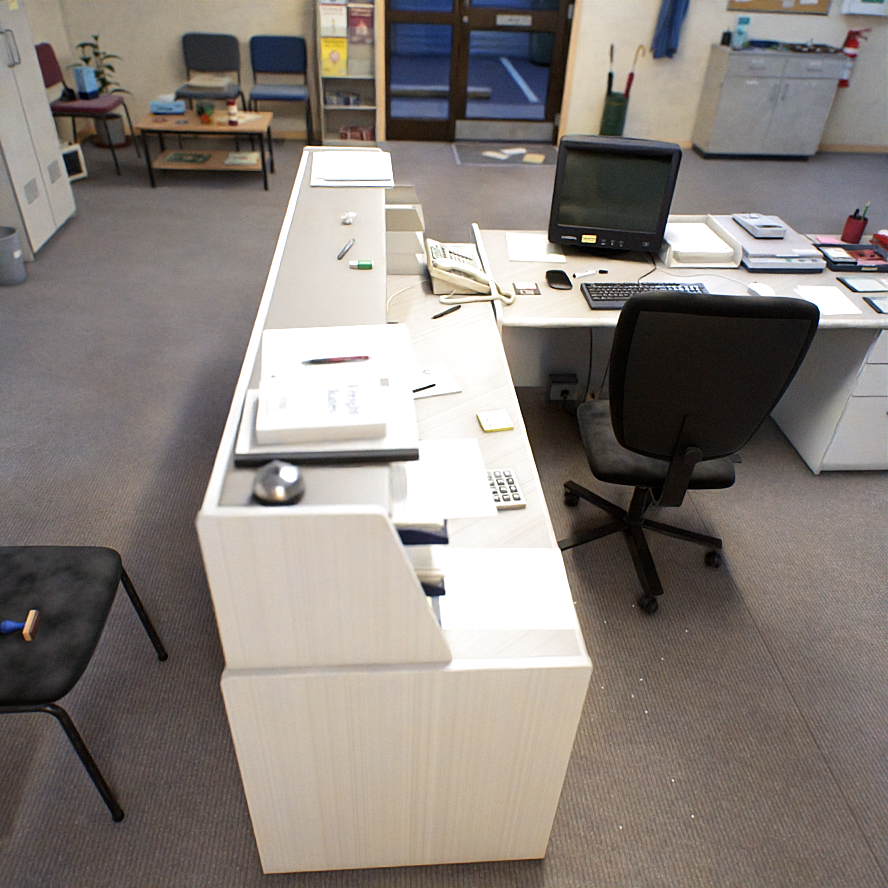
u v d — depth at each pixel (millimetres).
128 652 2190
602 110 6760
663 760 1984
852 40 6453
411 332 2301
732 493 2901
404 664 1309
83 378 3374
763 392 1930
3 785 1856
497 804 1592
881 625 2392
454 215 5285
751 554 2631
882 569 2598
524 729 1429
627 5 6272
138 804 1832
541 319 2473
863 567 2602
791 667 2245
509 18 6272
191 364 3510
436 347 2231
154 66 6292
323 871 1725
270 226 4969
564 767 1522
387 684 1314
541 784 1556
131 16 6064
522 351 3252
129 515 2661
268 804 1526
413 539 1194
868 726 2092
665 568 2558
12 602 1695
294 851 1652
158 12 6061
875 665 2264
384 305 1681
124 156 6084
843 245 3060
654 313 1794
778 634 2345
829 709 2132
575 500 2769
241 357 3580
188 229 4867
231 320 3879
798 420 3121
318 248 1930
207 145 6435
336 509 1097
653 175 2681
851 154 7075
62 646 1615
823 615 2416
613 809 1871
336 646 1269
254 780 1468
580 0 6207
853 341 2752
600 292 2592
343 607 1212
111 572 1805
